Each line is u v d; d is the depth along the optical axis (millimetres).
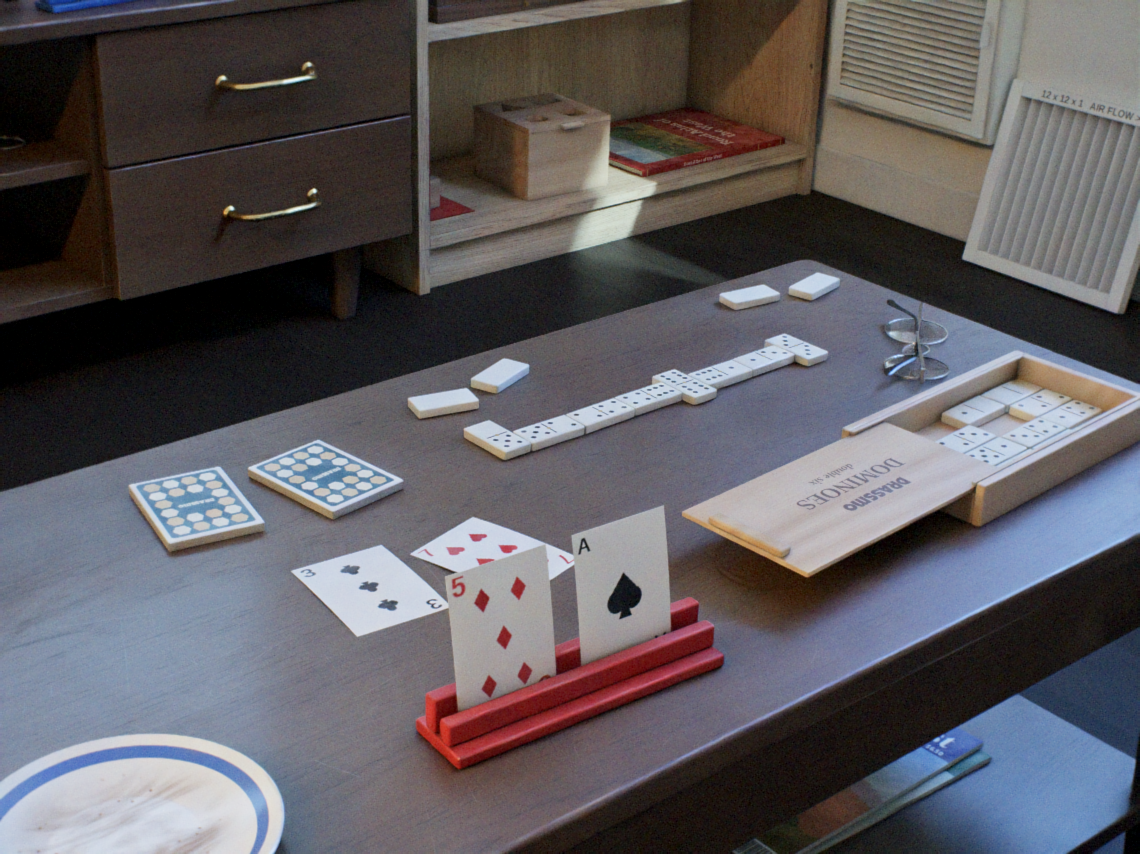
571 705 965
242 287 2719
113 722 954
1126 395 1308
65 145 2280
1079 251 2757
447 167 2998
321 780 913
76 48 2181
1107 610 1251
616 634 990
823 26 3081
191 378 2408
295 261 2827
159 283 2328
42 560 1107
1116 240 2703
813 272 1607
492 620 936
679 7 3279
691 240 2967
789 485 1164
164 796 888
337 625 1047
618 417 1306
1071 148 2761
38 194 2389
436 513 1175
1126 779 1433
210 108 2287
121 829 865
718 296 1547
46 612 1052
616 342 1447
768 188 3157
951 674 1144
